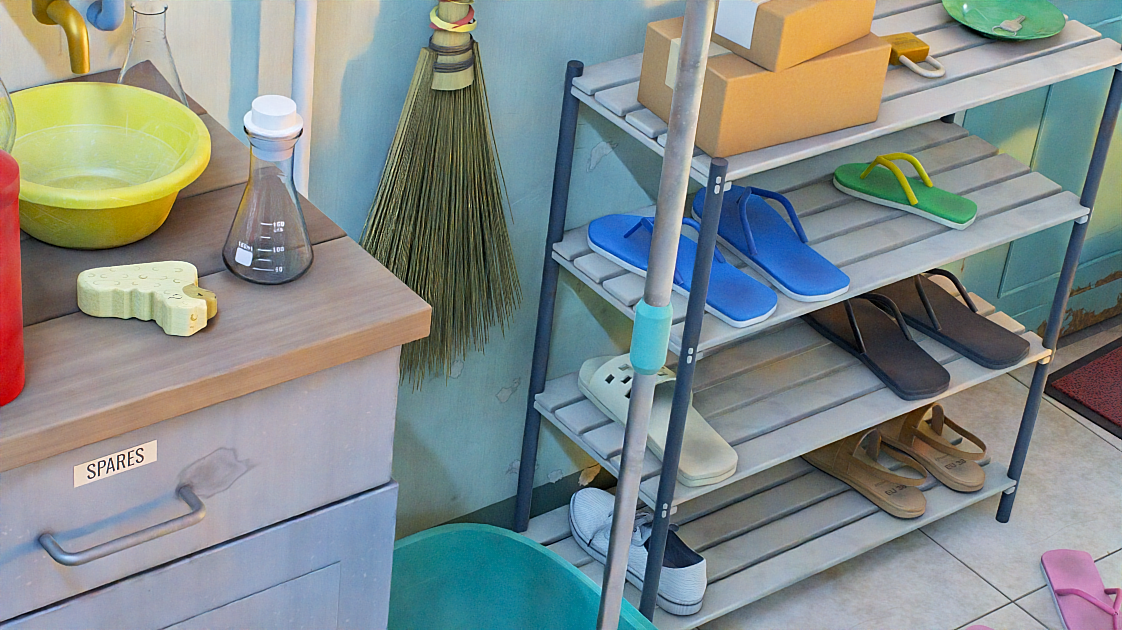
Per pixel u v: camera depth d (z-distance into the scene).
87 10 2.050
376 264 1.852
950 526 3.030
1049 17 2.688
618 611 2.188
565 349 2.723
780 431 2.671
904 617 2.856
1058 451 3.209
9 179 1.544
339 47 2.261
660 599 2.696
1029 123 3.113
